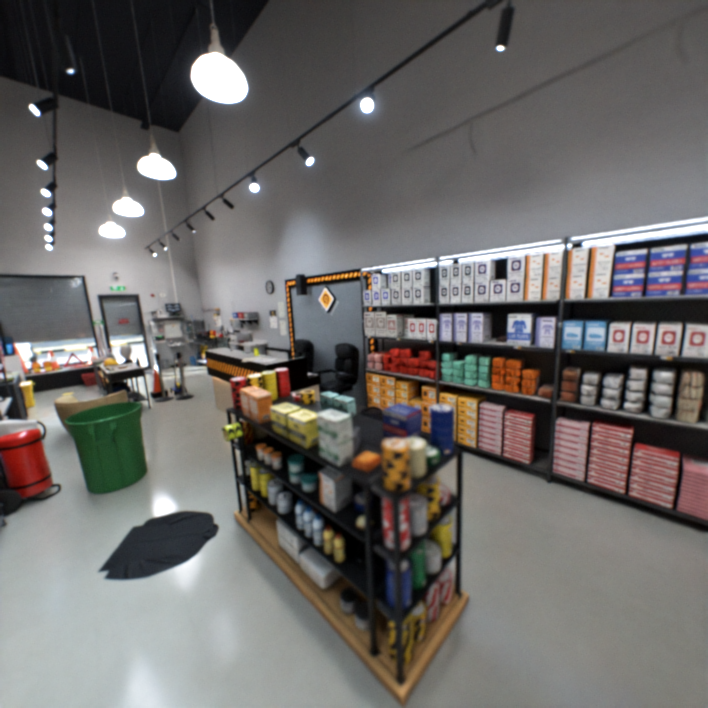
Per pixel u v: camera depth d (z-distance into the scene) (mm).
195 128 8358
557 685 1420
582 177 2749
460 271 3215
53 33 1742
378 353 4452
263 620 1771
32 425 3007
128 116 8387
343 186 4821
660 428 2644
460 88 3362
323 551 1757
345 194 4817
